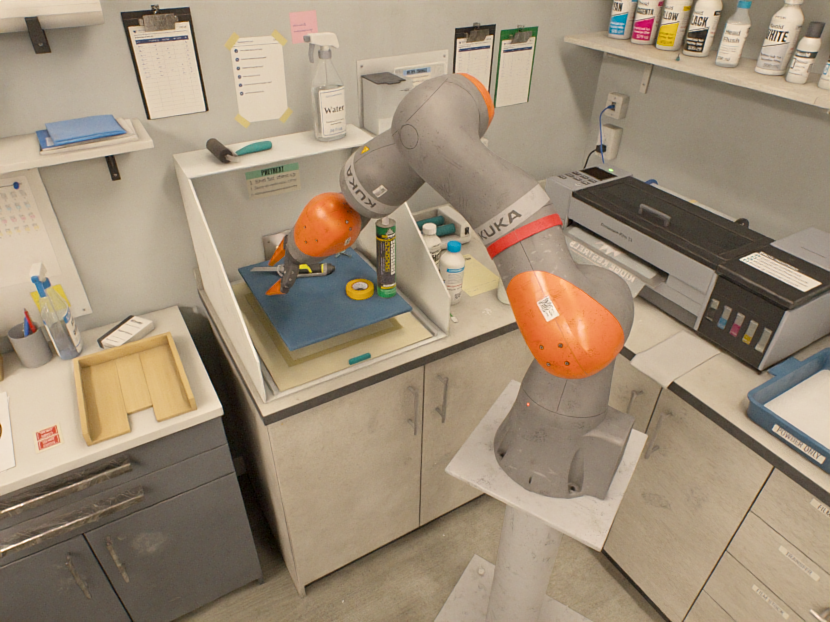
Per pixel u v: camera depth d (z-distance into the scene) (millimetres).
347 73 1664
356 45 1635
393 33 1672
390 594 1890
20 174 1369
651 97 1998
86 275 1583
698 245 1518
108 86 1379
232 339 1509
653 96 1990
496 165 915
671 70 1902
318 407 1423
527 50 1933
